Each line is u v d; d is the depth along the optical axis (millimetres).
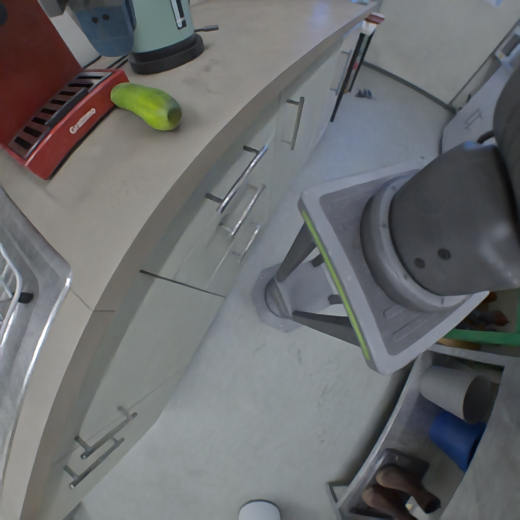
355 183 171
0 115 136
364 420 865
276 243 1115
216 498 745
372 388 911
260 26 301
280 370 947
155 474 773
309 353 968
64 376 136
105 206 177
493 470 228
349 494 599
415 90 1629
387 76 1674
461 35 861
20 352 134
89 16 66
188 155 191
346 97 1492
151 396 524
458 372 583
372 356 135
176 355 592
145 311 293
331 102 932
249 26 301
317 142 1248
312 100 556
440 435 590
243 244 732
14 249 171
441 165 94
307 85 433
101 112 204
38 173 168
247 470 800
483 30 700
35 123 170
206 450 829
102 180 187
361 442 830
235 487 769
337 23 326
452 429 553
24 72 132
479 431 441
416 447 645
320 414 883
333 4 399
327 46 324
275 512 679
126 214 174
